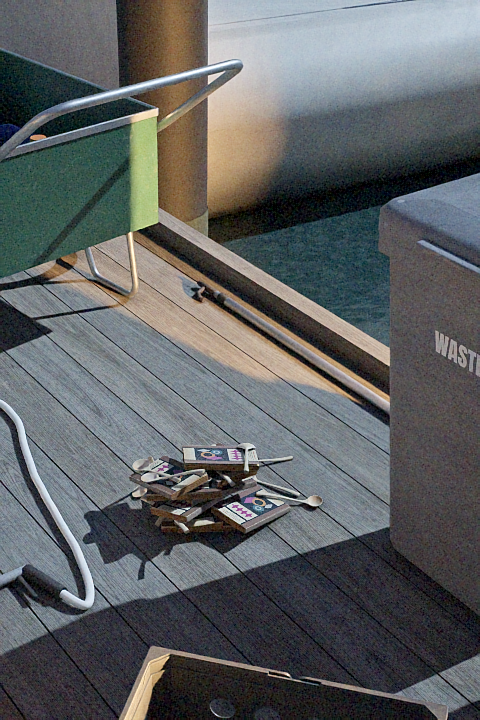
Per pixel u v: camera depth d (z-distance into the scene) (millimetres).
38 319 3524
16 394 3150
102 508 2723
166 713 1702
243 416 3079
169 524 2645
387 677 2277
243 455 2676
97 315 3554
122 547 2601
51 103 3628
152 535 2640
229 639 2358
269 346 3410
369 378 3263
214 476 2644
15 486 2790
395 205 2139
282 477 2844
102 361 3314
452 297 2094
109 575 2519
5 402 3114
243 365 3311
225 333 3473
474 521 2289
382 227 2159
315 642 2363
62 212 3167
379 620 2415
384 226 2152
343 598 2471
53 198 3125
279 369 3295
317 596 2475
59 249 3212
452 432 2242
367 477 2852
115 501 2747
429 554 2466
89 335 3444
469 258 1991
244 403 3135
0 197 2997
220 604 2447
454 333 2127
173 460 2700
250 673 1634
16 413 3069
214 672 1651
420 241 2058
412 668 2300
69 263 3869
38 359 3316
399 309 2238
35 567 2537
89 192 3209
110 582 2499
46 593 2466
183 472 2585
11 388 3177
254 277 3652
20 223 3077
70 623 2389
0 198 2998
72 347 3380
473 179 2248
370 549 2619
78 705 2199
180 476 2619
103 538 2627
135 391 3176
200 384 3215
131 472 2849
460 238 2020
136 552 2587
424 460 2354
